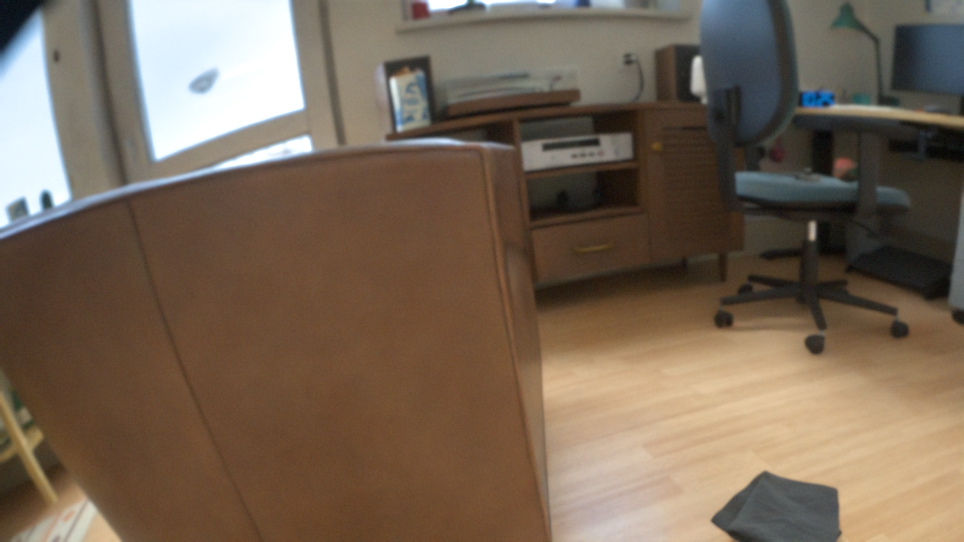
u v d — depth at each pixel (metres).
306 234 0.435
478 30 1.417
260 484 0.593
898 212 1.349
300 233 0.432
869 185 1.165
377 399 0.564
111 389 0.461
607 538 0.909
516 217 1.041
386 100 1.262
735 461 1.064
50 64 0.687
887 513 0.923
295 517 0.633
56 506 1.187
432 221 0.460
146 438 0.513
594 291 2.046
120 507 0.558
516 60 1.548
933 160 2.030
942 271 1.957
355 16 1.198
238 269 0.434
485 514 0.687
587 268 1.757
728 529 0.881
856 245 2.310
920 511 0.923
